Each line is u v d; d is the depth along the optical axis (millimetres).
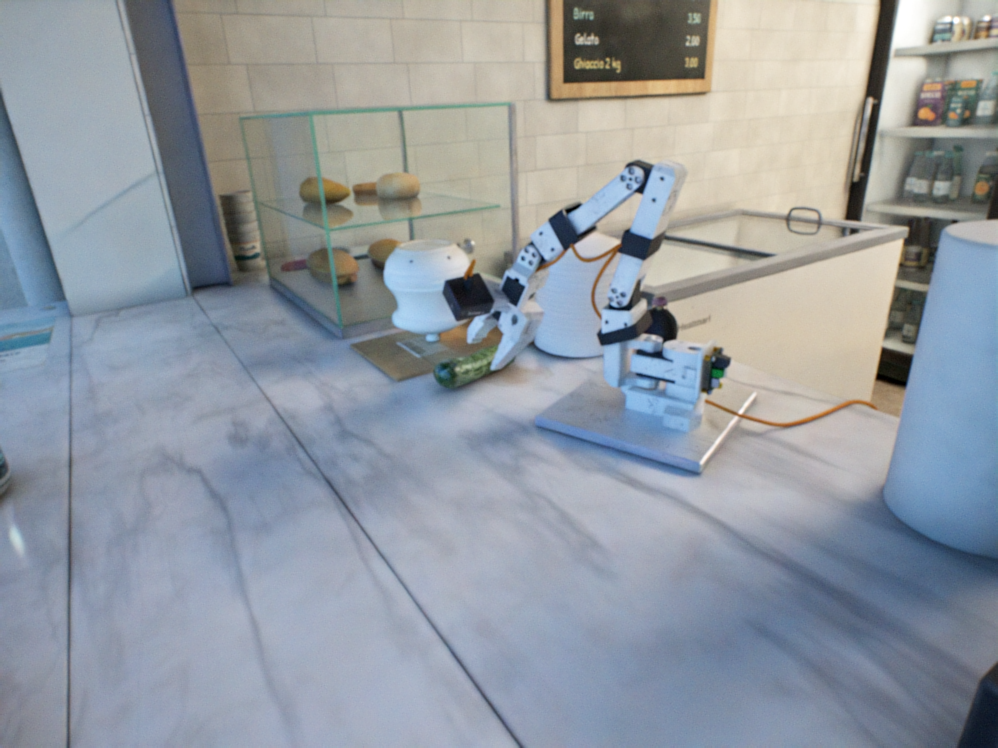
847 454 591
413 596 445
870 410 670
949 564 449
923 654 379
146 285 1206
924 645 385
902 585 432
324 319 1015
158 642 416
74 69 1051
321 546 501
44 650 414
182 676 389
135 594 460
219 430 699
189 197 1257
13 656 411
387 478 590
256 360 898
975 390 424
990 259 400
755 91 2307
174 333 1032
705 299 1492
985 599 417
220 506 560
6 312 1203
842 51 2510
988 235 422
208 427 707
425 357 866
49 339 1032
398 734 346
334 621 426
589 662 385
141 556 500
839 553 465
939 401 448
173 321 1096
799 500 528
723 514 515
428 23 1587
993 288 401
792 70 2382
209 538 518
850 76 2586
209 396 787
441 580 458
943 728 334
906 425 484
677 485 557
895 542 473
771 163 2480
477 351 801
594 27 1833
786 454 596
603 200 602
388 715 357
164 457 648
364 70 1537
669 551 476
